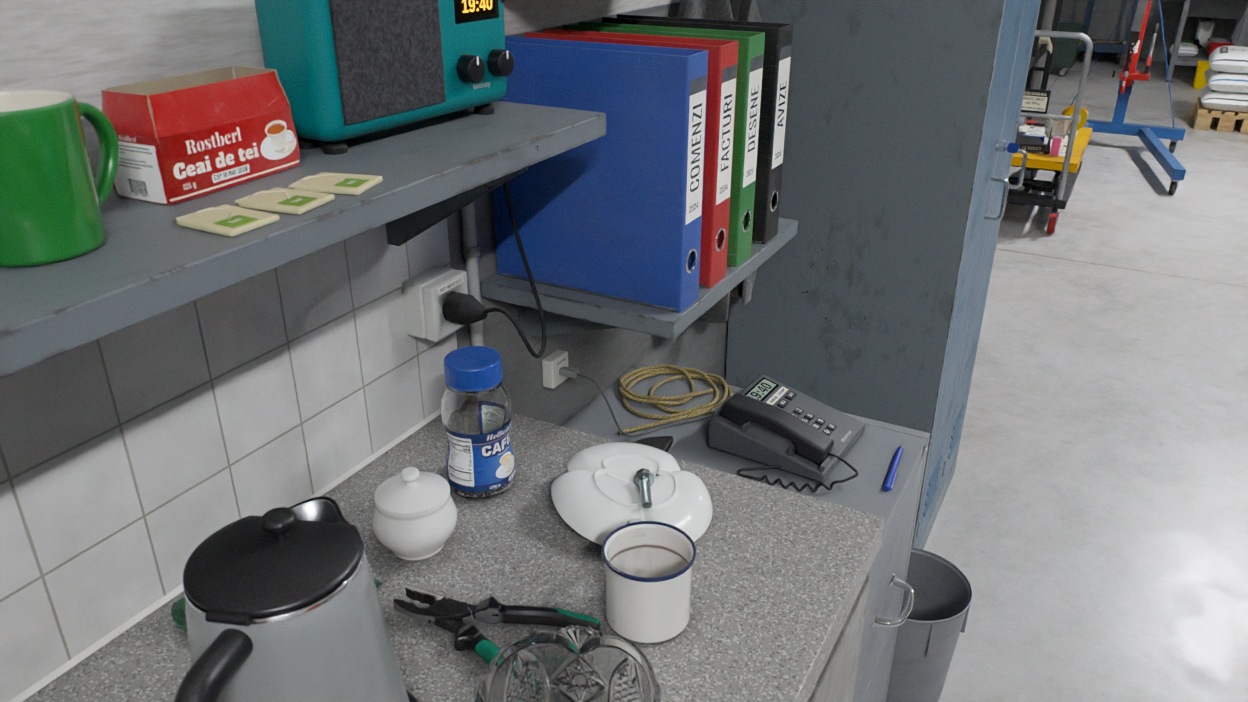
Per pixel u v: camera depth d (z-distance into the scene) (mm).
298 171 797
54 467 801
